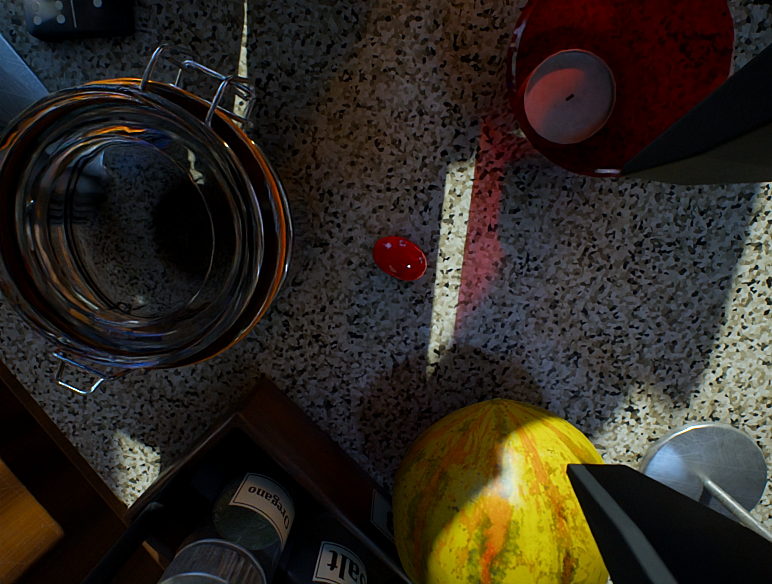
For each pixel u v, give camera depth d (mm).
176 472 199
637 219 212
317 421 242
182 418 246
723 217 210
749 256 213
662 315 221
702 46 196
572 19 197
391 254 207
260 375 238
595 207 212
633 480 63
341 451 240
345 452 242
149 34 207
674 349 224
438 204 216
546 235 216
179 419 246
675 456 229
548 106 186
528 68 202
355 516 206
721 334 221
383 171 214
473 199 214
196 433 247
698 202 209
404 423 239
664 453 230
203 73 209
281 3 201
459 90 205
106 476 255
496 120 207
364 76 206
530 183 211
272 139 213
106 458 253
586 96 185
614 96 182
